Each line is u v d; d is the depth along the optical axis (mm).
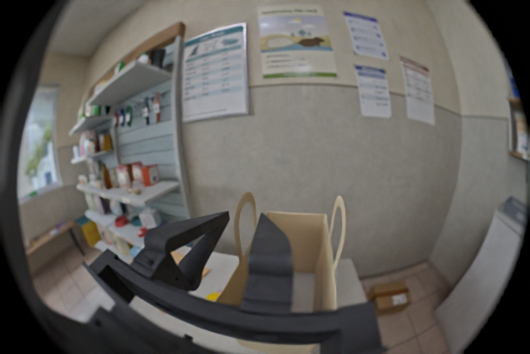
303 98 722
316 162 794
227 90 767
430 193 676
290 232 376
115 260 54
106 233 1086
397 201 749
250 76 736
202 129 857
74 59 610
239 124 814
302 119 752
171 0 606
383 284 708
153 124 887
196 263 93
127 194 705
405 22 388
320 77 676
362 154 735
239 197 923
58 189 809
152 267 56
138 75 586
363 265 905
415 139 633
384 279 857
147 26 701
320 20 565
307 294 320
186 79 783
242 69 723
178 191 976
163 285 52
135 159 996
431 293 459
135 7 599
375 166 734
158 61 643
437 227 705
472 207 369
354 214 824
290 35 631
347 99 679
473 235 297
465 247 349
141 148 957
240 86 750
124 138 975
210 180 930
